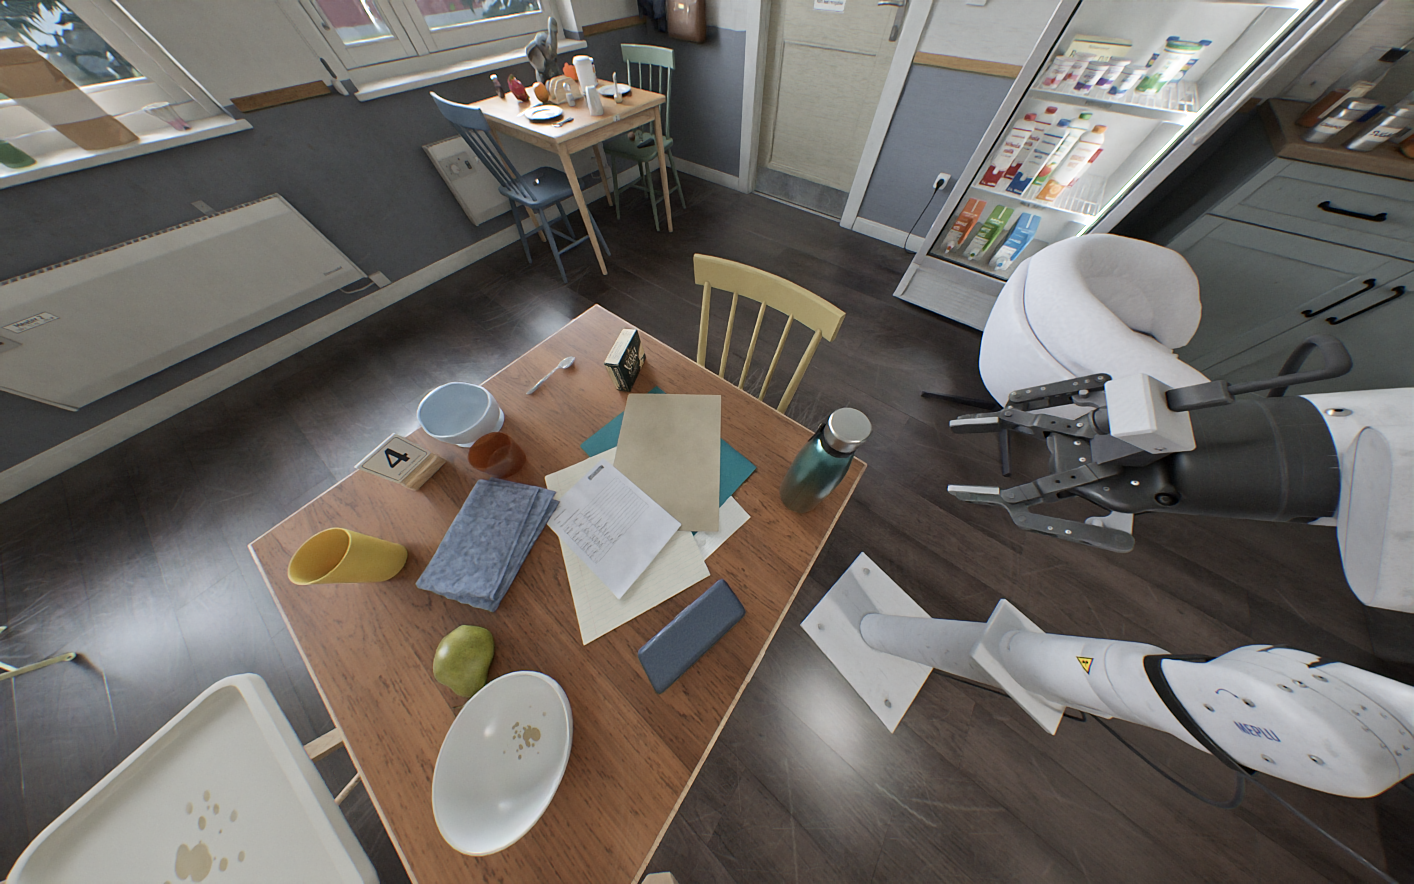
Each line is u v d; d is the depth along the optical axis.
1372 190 0.940
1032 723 0.943
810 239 2.324
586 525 0.527
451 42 1.715
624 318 1.886
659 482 0.567
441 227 1.970
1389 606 0.138
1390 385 1.153
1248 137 1.175
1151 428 0.158
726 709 0.407
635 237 2.351
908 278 1.792
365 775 0.378
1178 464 0.187
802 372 0.789
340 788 0.881
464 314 1.912
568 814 0.361
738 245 2.288
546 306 1.946
